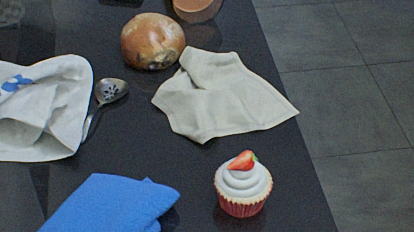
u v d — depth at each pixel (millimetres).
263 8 2564
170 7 992
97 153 751
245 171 654
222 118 791
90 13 973
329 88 2195
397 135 2028
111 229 614
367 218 1772
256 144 770
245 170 650
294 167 743
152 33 846
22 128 755
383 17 2541
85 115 788
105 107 812
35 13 968
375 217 1775
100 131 779
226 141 772
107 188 672
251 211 680
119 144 763
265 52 911
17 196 698
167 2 1003
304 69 2271
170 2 1003
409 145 1995
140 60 850
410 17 2547
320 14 2544
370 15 2549
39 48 902
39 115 736
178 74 860
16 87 762
